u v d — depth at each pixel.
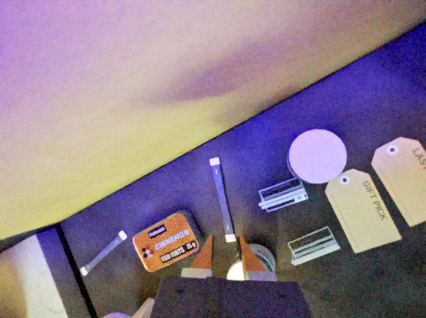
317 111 0.300
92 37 0.081
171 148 0.290
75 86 0.101
